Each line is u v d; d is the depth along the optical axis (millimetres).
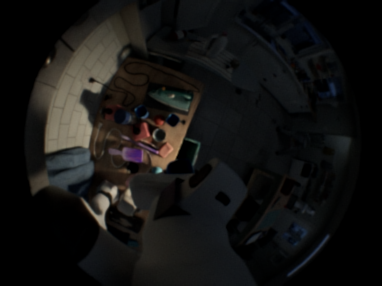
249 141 1858
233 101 1696
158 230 56
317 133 1355
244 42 978
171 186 100
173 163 331
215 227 63
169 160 642
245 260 1490
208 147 1677
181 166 335
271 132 2000
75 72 172
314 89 1051
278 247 1317
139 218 611
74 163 293
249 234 1038
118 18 147
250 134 1848
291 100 1546
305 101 1221
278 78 1290
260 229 1104
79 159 340
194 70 1489
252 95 1783
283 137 2154
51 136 143
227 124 1711
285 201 1176
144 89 560
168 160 641
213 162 105
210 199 89
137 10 142
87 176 438
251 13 517
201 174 103
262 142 1950
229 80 680
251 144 1877
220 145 1720
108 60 348
